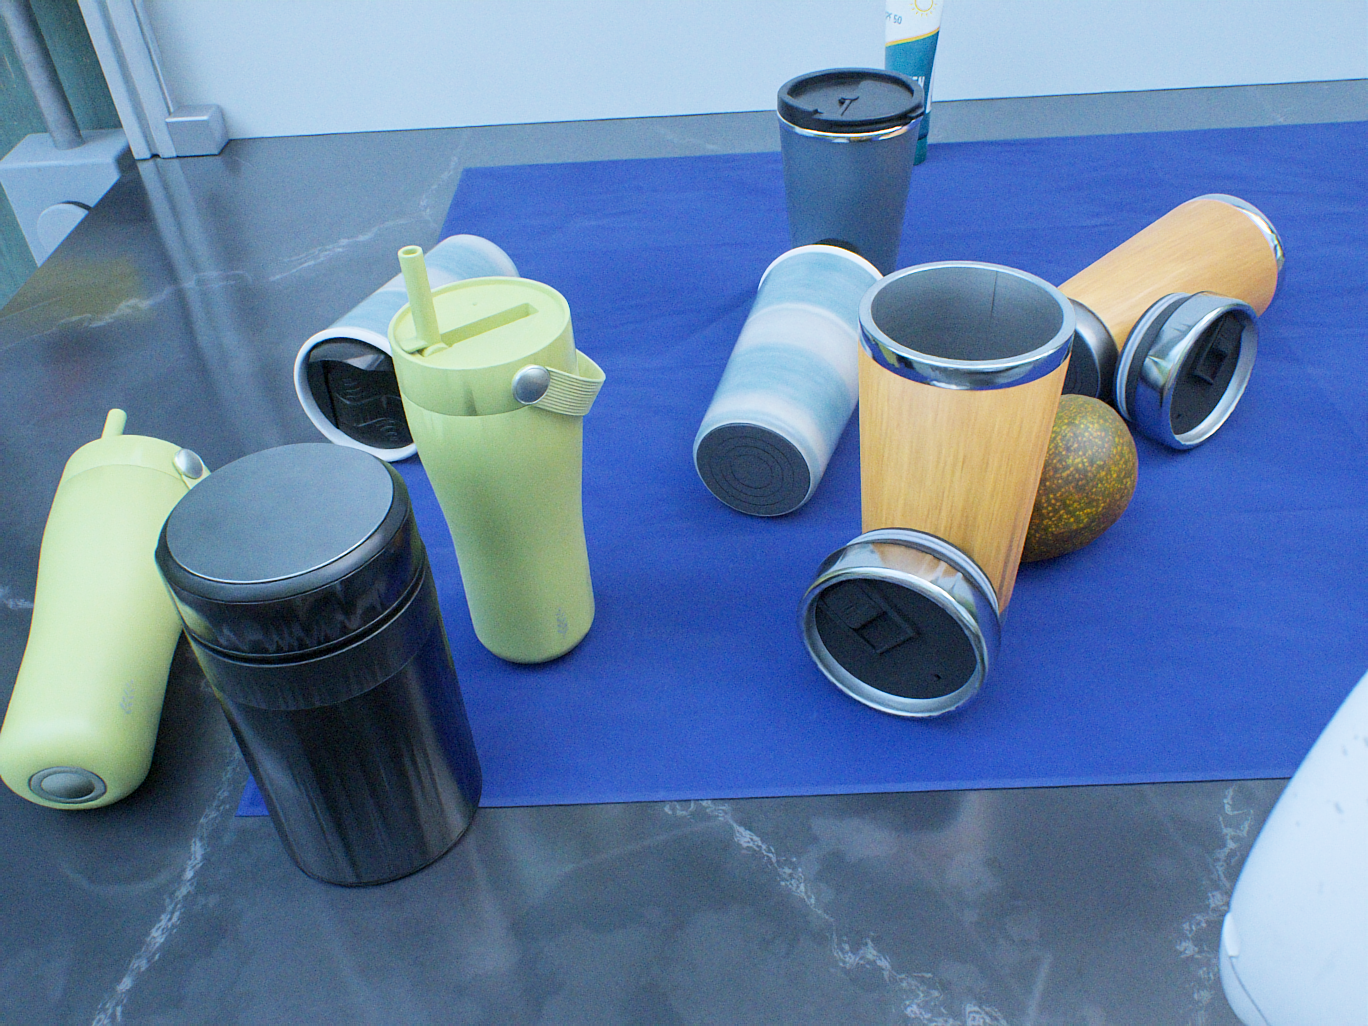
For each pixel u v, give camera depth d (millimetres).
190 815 520
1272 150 1000
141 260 950
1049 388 475
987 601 498
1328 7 1074
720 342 805
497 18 1076
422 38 1087
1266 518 635
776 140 1074
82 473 579
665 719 548
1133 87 1119
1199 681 549
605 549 644
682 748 534
